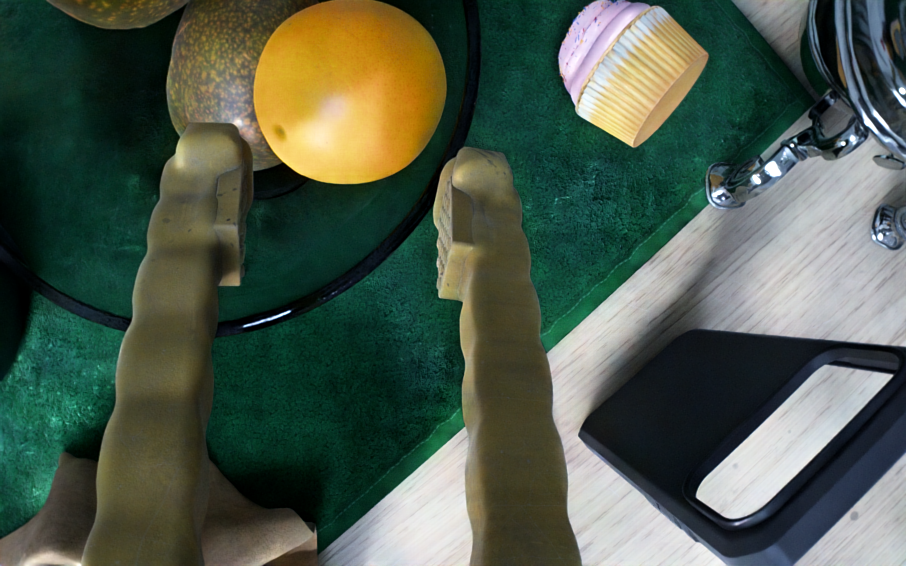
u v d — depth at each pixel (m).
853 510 0.314
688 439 0.207
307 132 0.184
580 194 0.303
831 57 0.265
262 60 0.188
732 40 0.311
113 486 0.081
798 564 0.311
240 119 0.222
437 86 0.199
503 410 0.107
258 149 0.232
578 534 0.303
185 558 0.076
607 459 0.246
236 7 0.216
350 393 0.292
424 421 0.294
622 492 0.305
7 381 0.280
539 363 0.117
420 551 0.297
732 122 0.310
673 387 0.255
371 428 0.293
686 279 0.310
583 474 0.304
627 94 0.250
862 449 0.140
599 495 0.304
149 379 0.096
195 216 0.128
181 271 0.116
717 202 0.304
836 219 0.317
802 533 0.137
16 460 0.279
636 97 0.250
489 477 0.097
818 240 0.316
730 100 0.310
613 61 0.247
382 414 0.293
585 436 0.282
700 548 0.307
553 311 0.300
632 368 0.307
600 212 0.303
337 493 0.291
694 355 0.267
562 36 0.304
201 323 0.109
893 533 0.316
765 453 0.311
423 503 0.298
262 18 0.217
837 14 0.217
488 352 0.116
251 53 0.215
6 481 0.278
